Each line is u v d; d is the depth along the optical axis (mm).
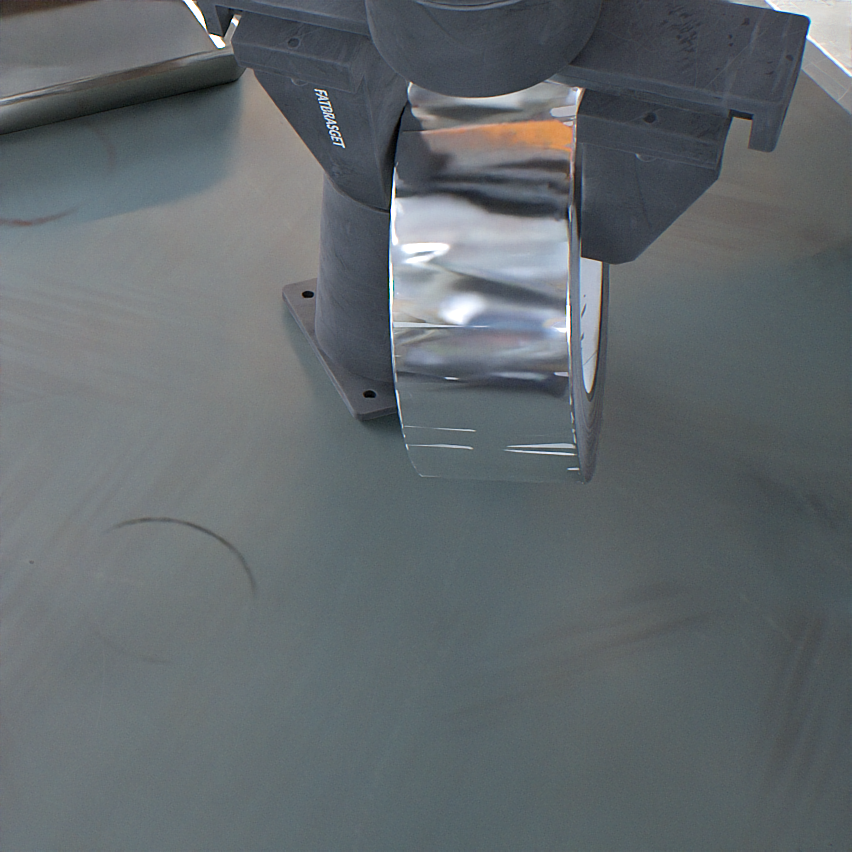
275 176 856
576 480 519
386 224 681
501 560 658
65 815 590
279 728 609
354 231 692
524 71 413
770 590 637
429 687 617
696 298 761
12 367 765
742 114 417
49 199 857
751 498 671
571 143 480
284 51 456
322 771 594
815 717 594
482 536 668
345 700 616
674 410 711
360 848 570
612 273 779
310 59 454
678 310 756
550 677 616
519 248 478
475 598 645
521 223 478
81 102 899
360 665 627
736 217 801
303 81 468
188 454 715
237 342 765
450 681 618
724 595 637
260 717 613
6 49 961
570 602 640
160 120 901
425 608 644
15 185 869
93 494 702
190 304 787
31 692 630
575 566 653
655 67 412
